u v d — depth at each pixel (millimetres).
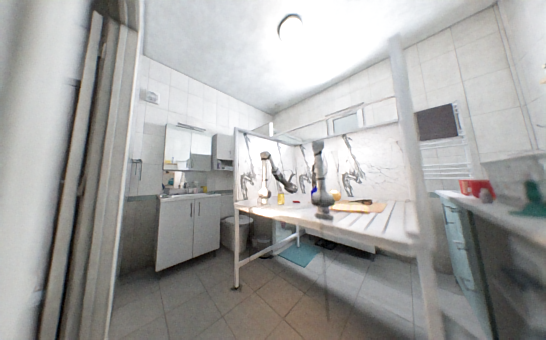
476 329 911
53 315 590
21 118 102
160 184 1816
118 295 1229
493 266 717
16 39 103
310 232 2240
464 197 908
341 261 1684
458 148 1446
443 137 1466
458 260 1103
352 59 1945
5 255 96
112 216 731
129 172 1375
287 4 1323
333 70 2137
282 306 1098
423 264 464
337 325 950
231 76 2228
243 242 1919
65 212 636
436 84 1587
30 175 110
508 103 1263
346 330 918
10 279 103
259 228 2142
